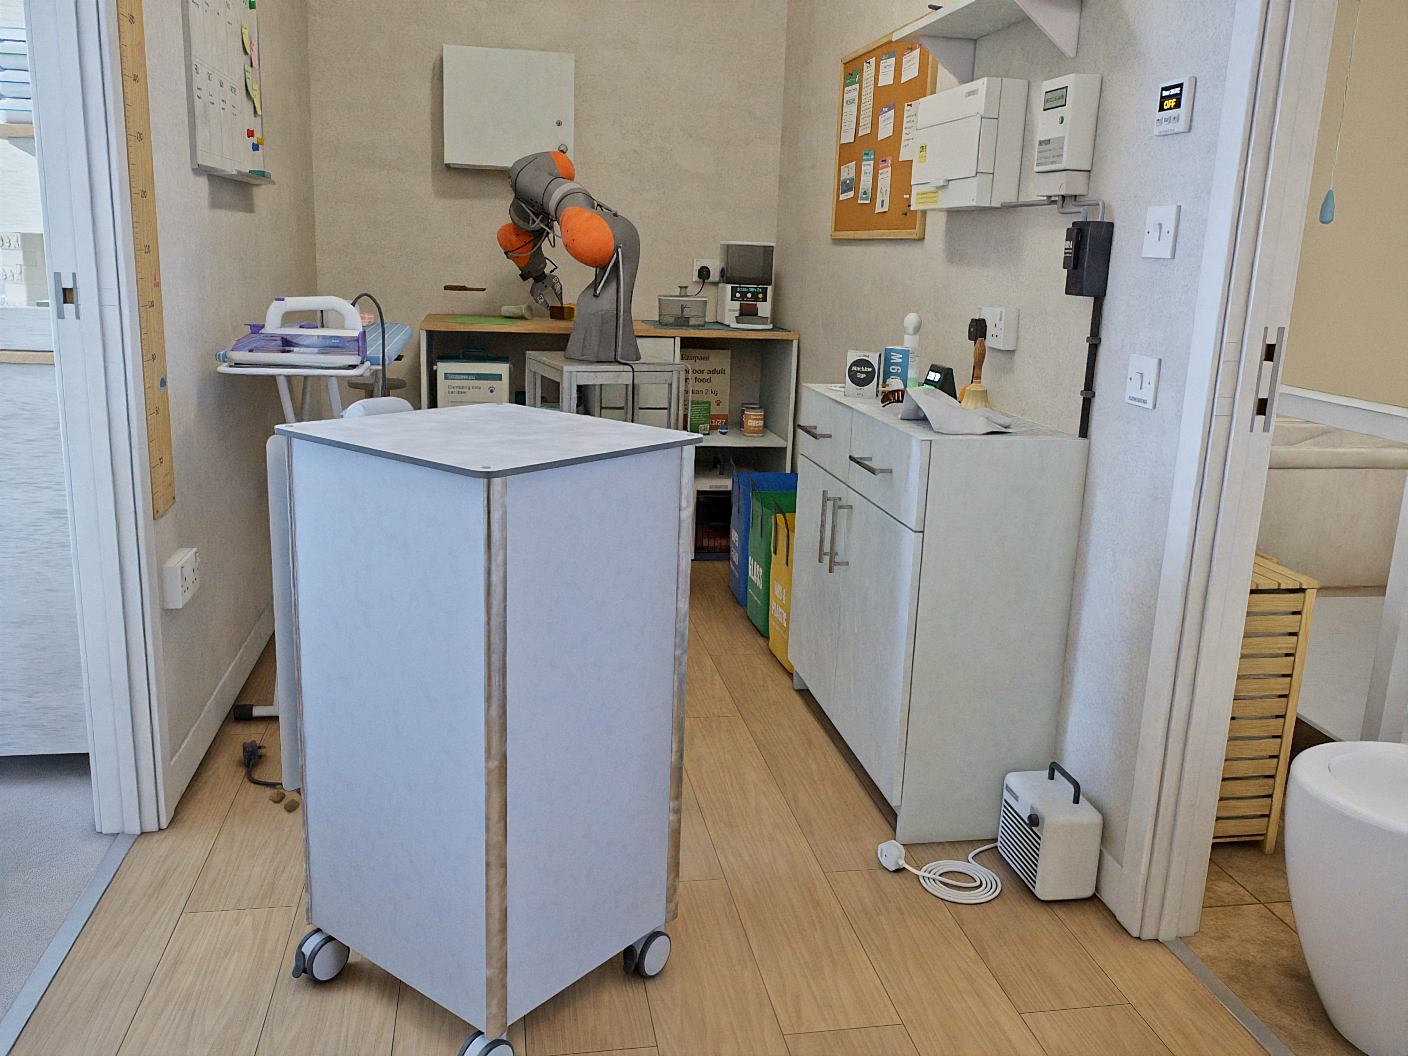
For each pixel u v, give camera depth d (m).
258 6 3.252
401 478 1.500
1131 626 2.049
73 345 2.022
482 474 1.379
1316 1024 1.811
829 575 2.710
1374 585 3.969
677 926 2.003
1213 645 1.893
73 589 2.333
